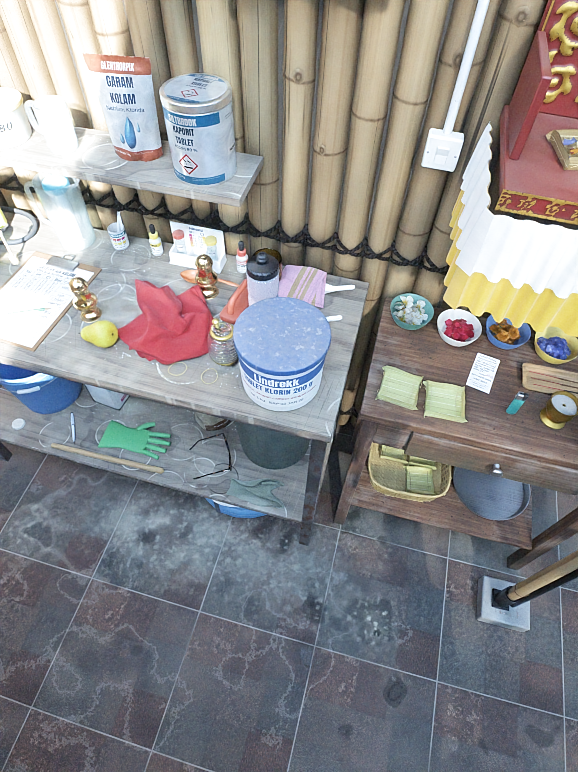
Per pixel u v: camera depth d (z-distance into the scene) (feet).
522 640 5.222
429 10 2.709
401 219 3.933
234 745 4.639
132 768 4.511
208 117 3.050
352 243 4.154
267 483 5.260
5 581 5.446
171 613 5.308
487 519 5.265
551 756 4.626
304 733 4.708
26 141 3.746
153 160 3.618
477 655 5.132
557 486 3.854
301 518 5.156
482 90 2.997
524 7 2.571
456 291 2.932
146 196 4.325
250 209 4.188
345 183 3.774
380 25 2.827
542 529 5.939
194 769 4.521
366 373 5.585
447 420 3.750
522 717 4.812
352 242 4.145
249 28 3.023
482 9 2.569
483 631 5.269
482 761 4.599
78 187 4.468
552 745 4.677
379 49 2.933
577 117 2.877
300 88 3.247
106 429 5.669
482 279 2.811
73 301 3.878
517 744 4.681
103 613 5.288
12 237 4.624
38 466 6.267
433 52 2.908
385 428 3.947
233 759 4.574
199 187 3.431
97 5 3.135
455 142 3.127
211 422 5.559
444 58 2.914
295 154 3.644
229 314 3.922
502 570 5.648
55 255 4.488
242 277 4.369
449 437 3.720
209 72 3.314
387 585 5.530
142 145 3.520
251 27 3.012
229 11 3.016
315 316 3.342
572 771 4.557
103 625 5.219
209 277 4.032
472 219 2.744
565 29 2.551
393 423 3.767
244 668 5.021
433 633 5.250
